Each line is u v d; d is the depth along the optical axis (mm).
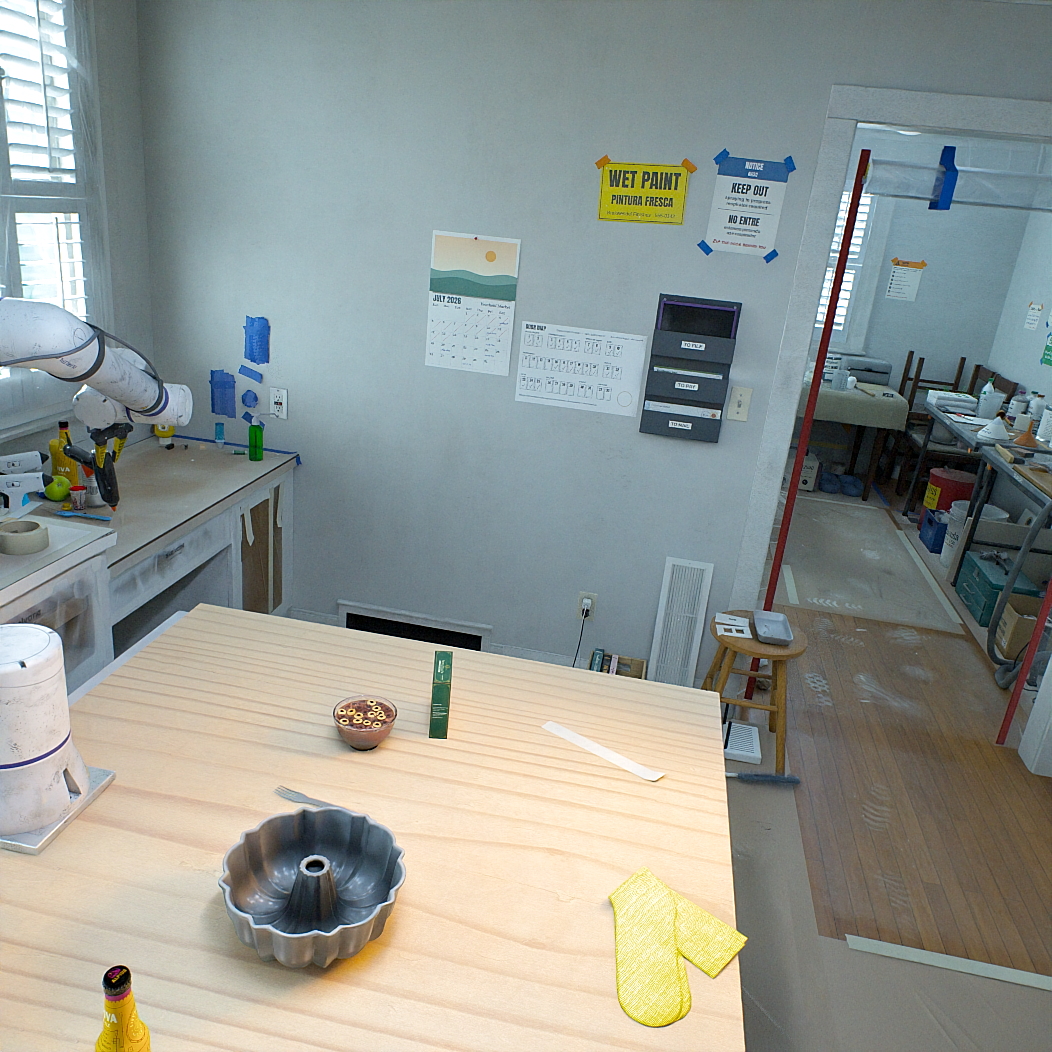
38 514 2504
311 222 3021
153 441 3272
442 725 1741
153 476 2905
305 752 1669
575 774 1687
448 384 3121
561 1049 1134
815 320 2822
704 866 1481
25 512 2183
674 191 2774
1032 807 2986
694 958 1289
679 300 2879
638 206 2808
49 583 1981
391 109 2851
